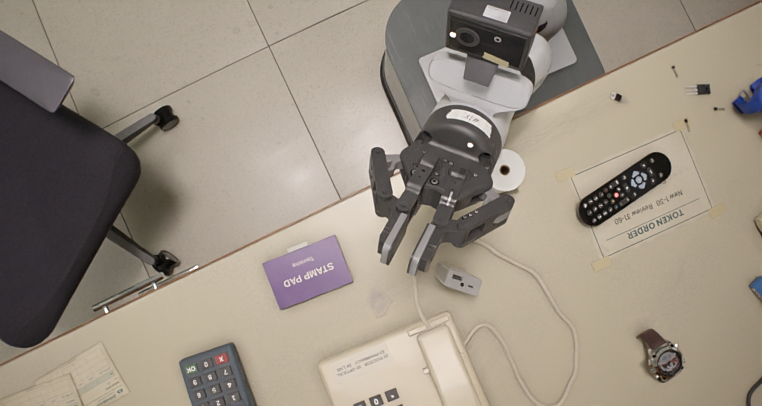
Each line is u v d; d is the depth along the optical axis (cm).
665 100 76.6
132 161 106.8
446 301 75.3
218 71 152.6
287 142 152.1
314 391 74.7
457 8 38.8
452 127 45.0
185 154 151.6
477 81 43.3
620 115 76.4
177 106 152.1
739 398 75.2
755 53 77.0
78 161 106.2
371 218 75.6
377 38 153.3
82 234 106.3
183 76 152.4
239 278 75.1
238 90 152.4
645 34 154.3
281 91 152.5
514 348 75.2
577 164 76.1
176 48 152.7
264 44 153.0
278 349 74.8
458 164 44.1
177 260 148.0
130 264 150.4
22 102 106.7
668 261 75.8
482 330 75.2
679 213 76.0
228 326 74.8
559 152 76.2
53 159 106.7
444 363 67.8
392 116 152.6
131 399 74.3
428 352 68.4
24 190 107.2
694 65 76.8
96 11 152.8
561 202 75.9
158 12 153.0
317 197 151.6
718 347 75.4
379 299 75.2
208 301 74.9
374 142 152.3
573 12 123.8
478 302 75.3
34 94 87.5
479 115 46.2
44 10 152.7
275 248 75.3
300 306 75.1
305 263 73.8
